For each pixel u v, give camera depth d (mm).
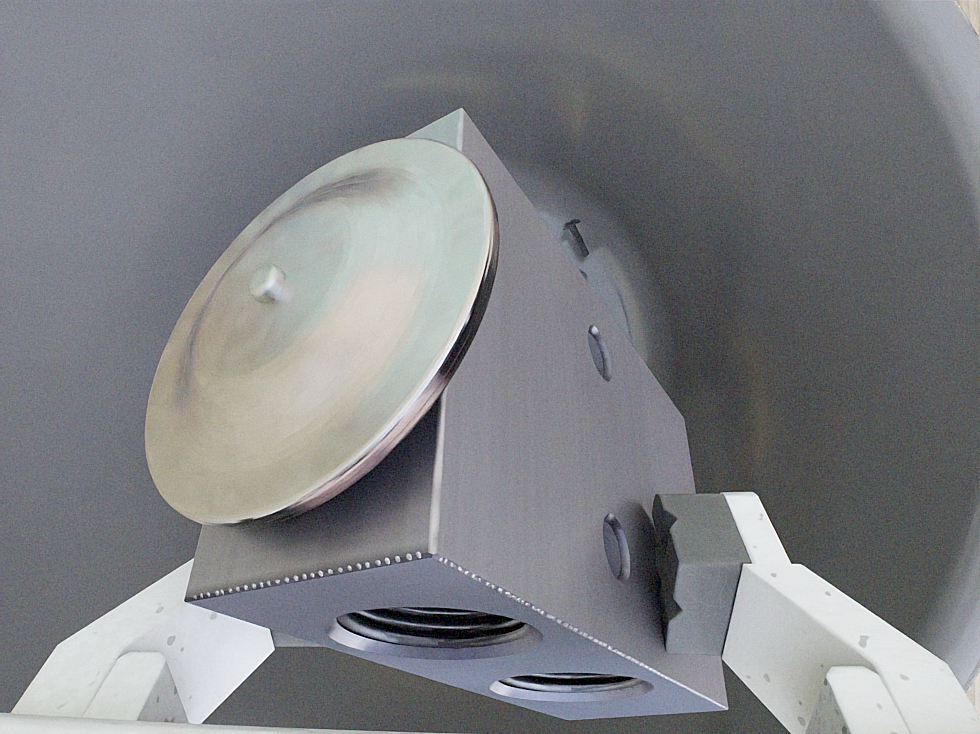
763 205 263
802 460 254
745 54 223
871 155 201
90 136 246
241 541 68
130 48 234
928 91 174
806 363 259
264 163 332
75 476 264
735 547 91
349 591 64
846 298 232
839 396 238
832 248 233
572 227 389
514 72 308
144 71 245
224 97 281
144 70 245
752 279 290
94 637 78
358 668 299
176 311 330
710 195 295
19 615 219
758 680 91
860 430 225
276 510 59
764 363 290
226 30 253
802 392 261
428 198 69
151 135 268
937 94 172
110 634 79
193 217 317
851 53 189
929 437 194
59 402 263
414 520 58
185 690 87
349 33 280
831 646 78
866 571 204
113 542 268
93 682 73
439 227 66
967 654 169
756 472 282
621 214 382
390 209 69
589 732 246
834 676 72
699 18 225
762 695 91
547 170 392
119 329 295
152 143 271
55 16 207
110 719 63
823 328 247
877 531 206
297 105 311
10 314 241
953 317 186
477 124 361
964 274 181
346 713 270
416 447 62
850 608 80
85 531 258
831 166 219
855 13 180
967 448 180
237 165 319
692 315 358
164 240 307
